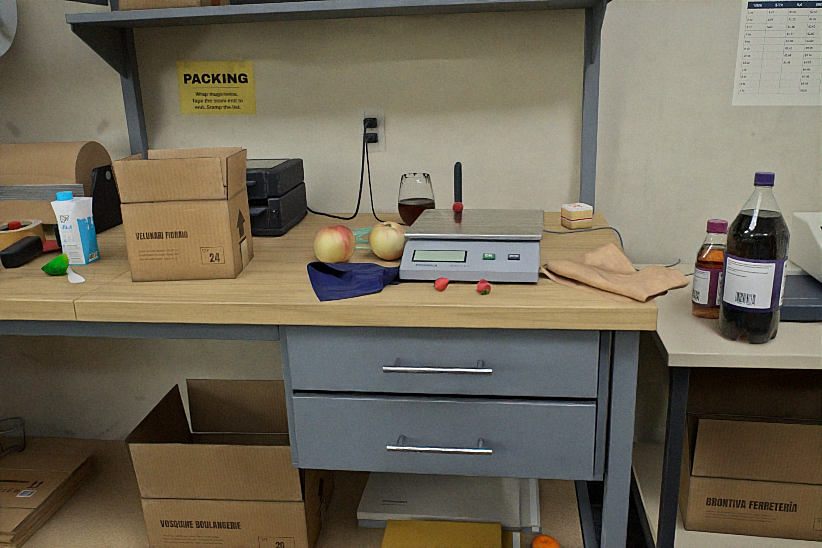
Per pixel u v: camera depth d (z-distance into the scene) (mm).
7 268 1447
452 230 1327
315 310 1170
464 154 1831
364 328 1185
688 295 1574
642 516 1639
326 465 1272
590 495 2068
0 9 1726
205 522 1570
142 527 1722
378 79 1804
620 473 1219
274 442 1837
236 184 1339
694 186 1781
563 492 1812
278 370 2082
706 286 1406
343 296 1195
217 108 1878
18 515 1690
